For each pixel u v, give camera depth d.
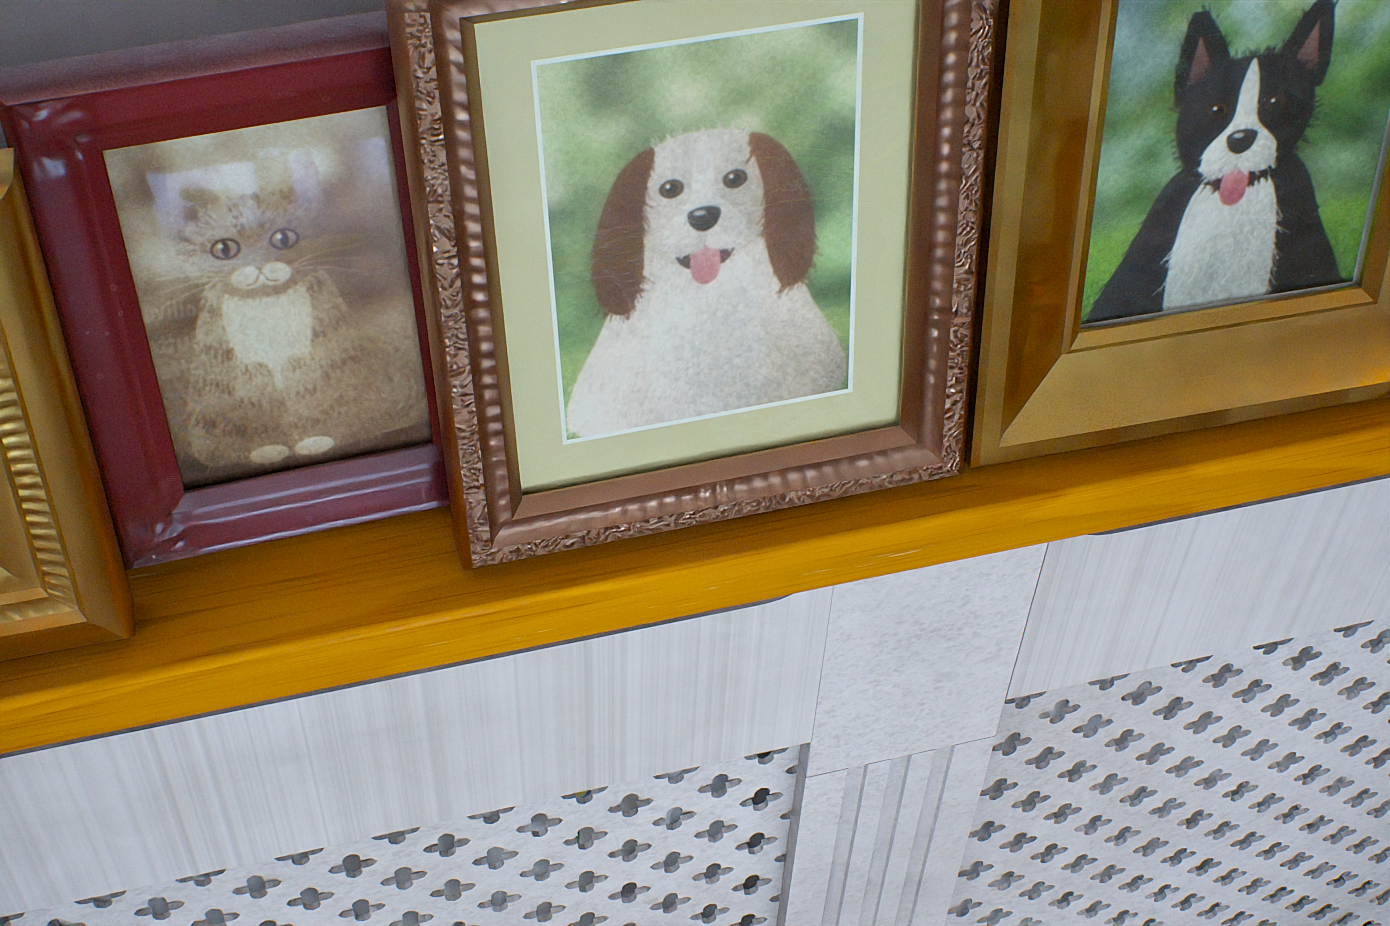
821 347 0.650
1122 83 0.628
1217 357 0.692
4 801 0.694
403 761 0.741
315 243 0.608
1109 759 0.913
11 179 0.531
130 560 0.646
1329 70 0.644
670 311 0.626
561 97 0.571
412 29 0.533
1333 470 0.720
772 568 0.675
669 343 0.633
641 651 0.727
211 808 0.731
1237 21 0.624
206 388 0.628
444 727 0.731
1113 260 0.670
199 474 0.647
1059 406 0.684
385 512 0.664
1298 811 1.017
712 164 0.598
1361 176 0.673
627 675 0.736
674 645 0.730
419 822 0.777
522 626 0.662
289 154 0.588
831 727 0.804
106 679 0.629
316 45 0.560
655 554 0.666
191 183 0.585
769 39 0.577
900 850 0.904
